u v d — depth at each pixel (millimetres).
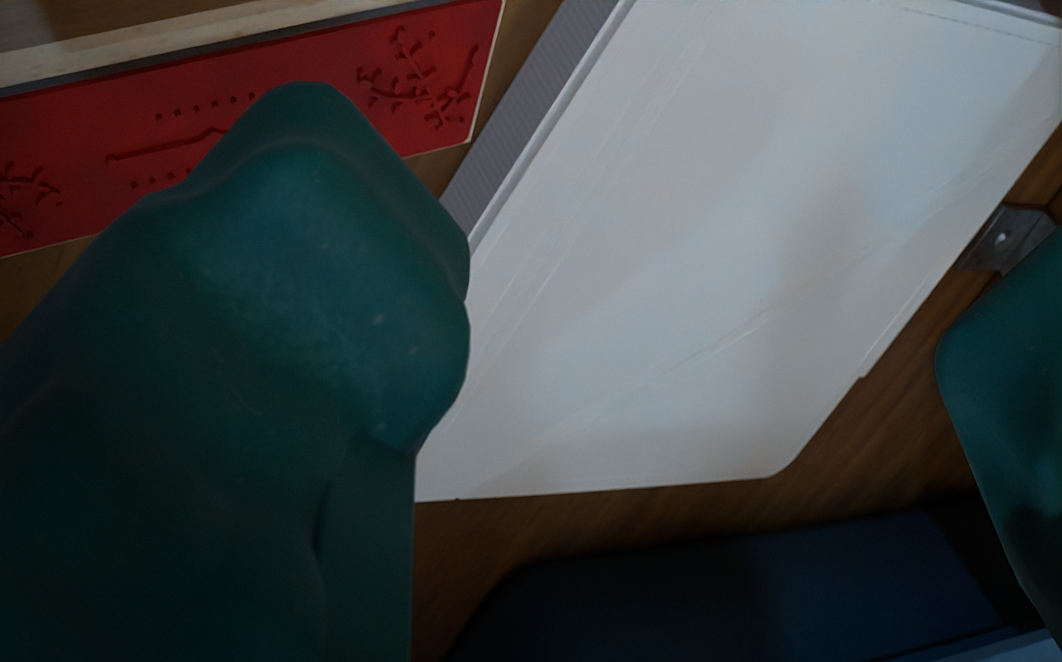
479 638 498
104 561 61
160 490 68
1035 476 120
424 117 299
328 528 77
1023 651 662
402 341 90
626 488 505
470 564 484
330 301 88
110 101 258
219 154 98
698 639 511
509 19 354
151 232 86
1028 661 660
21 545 58
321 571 74
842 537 590
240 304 87
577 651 481
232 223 87
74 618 57
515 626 489
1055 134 513
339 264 89
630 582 514
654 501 519
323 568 74
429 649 503
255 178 88
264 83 274
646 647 496
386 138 297
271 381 84
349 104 99
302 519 77
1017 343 124
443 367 91
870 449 581
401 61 286
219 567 67
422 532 459
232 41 268
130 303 79
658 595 516
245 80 271
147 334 78
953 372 127
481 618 500
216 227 87
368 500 83
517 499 475
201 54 264
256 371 84
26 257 320
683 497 528
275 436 80
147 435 71
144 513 66
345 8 277
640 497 513
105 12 258
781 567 559
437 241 97
